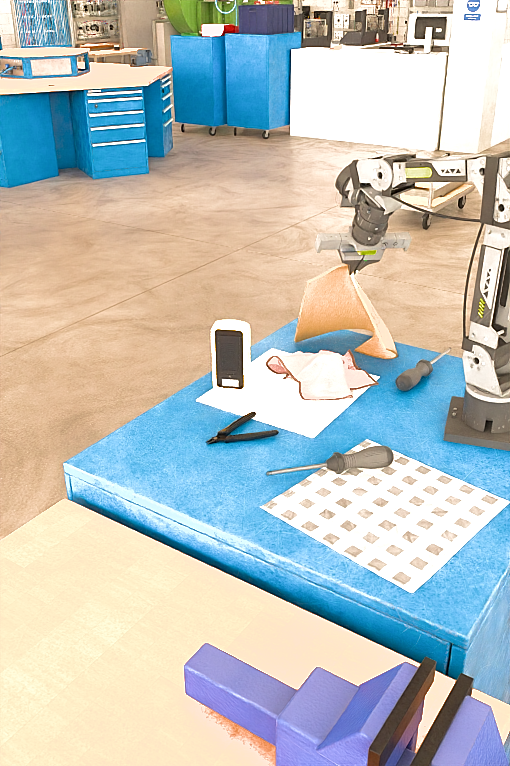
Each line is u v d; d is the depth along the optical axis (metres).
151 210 6.538
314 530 1.111
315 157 8.477
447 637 0.944
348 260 1.491
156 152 8.522
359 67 8.866
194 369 3.830
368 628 1.017
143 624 1.019
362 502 1.170
